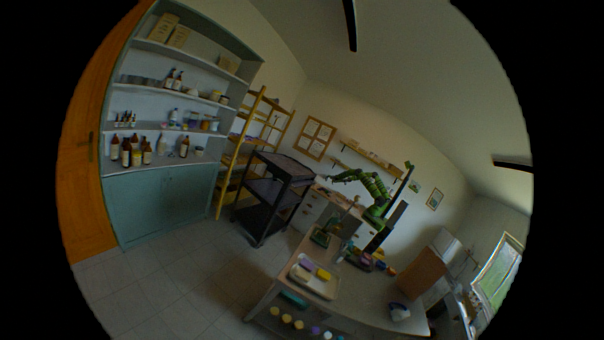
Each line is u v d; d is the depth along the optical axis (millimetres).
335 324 499
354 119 2298
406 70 847
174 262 952
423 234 2067
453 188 1711
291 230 2408
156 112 751
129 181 580
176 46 460
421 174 1987
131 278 492
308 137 2635
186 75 792
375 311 507
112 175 425
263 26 988
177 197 1103
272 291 613
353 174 1608
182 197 1163
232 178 1873
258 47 1191
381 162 2113
